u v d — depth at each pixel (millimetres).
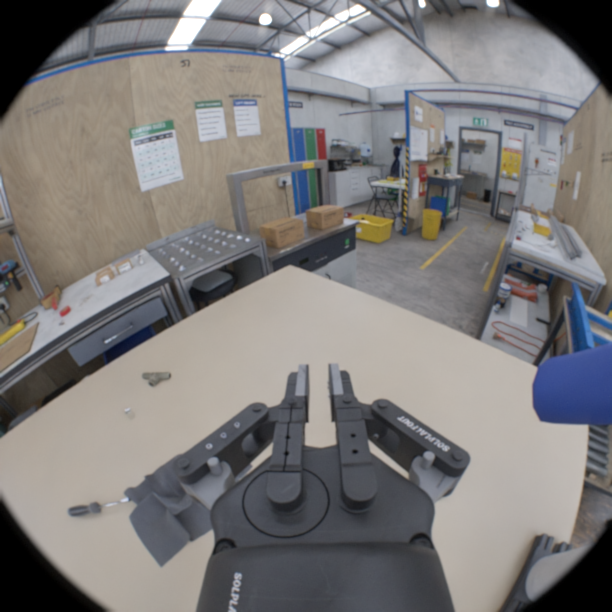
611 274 668
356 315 831
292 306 904
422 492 72
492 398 502
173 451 458
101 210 1071
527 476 322
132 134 1006
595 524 395
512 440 400
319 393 587
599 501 478
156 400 578
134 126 992
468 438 434
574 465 291
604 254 774
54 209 840
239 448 105
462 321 1883
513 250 976
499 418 454
